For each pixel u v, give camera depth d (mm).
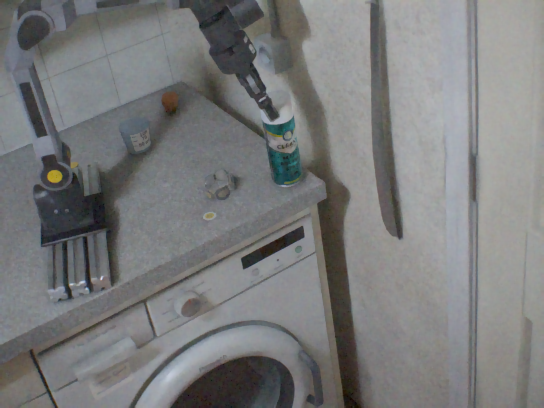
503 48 1076
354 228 1680
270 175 1580
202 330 1551
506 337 1350
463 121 1196
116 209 1555
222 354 1542
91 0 1273
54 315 1312
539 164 1119
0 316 1328
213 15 1369
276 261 1584
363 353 1906
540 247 1177
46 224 1454
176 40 1951
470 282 1367
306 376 1715
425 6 1182
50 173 1386
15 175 1722
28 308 1337
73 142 1811
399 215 1496
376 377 1896
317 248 1656
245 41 1372
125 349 1421
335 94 1522
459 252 1345
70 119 1873
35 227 1541
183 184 1597
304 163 1763
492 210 1244
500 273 1292
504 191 1199
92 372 1399
